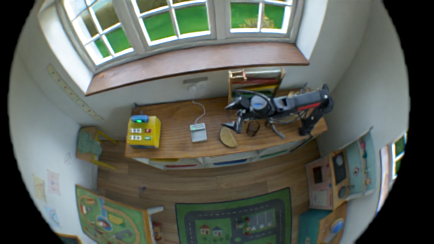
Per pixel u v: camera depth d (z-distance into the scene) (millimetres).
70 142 1026
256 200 1158
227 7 666
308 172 1172
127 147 828
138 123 814
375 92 415
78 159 1095
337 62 717
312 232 534
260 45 833
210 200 1223
